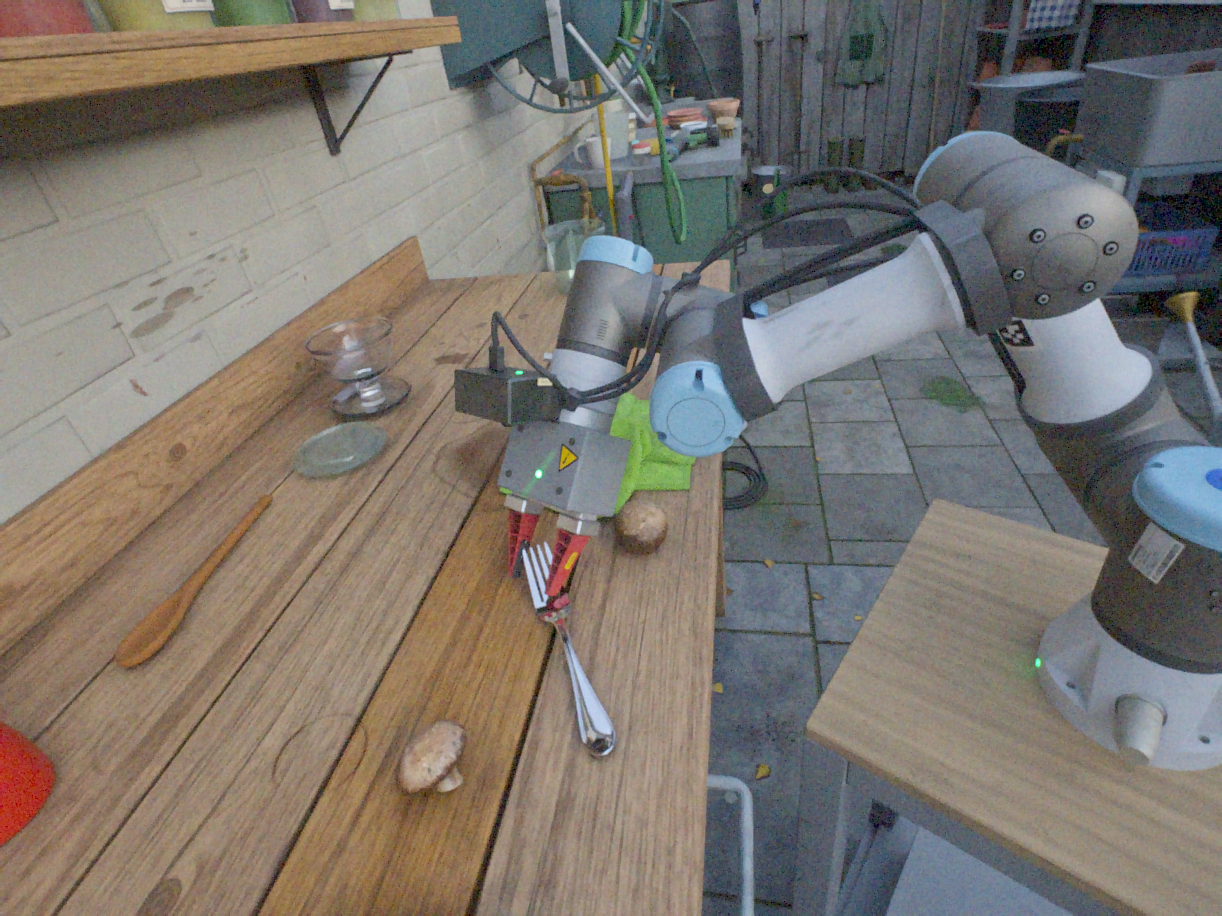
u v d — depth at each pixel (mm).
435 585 562
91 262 654
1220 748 440
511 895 351
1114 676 456
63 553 605
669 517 599
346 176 1079
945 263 356
